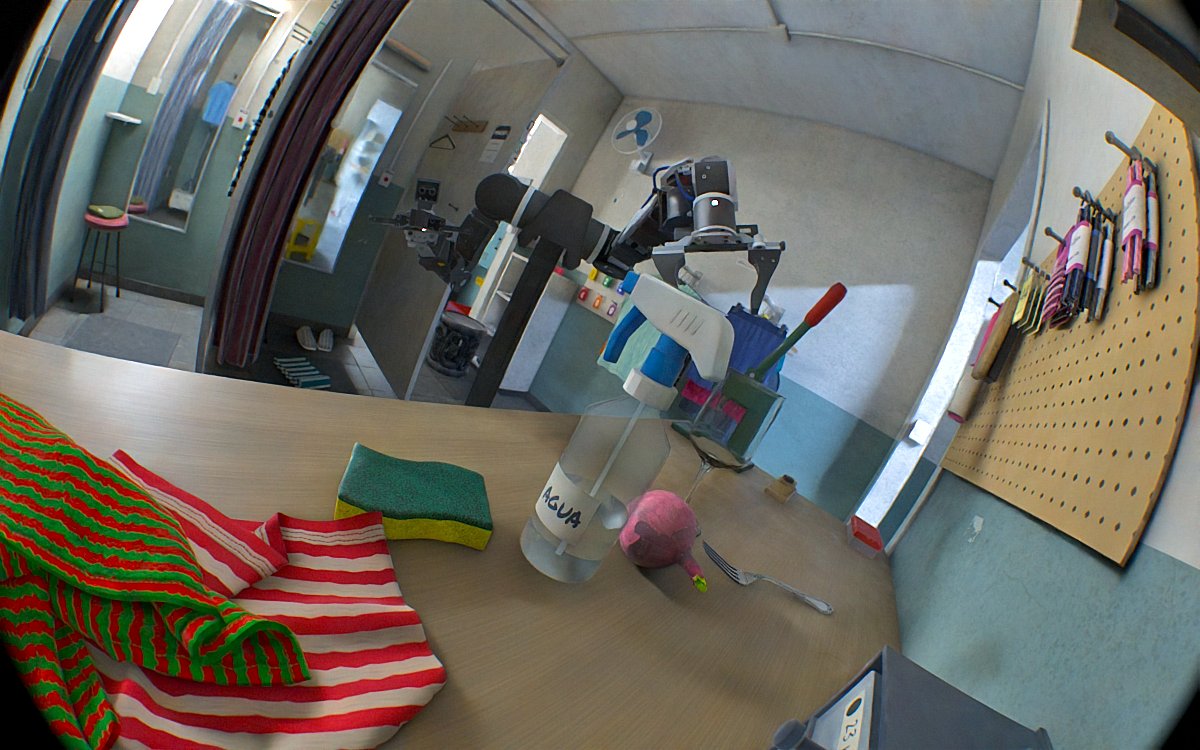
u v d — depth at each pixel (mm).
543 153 3640
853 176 1996
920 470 1614
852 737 96
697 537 436
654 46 2201
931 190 1714
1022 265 582
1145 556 62
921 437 1378
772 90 2091
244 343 1116
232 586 114
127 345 918
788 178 2237
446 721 128
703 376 241
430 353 2834
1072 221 339
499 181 784
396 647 148
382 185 2187
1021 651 136
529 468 413
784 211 2232
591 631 233
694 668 231
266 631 107
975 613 238
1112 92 154
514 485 367
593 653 215
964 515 418
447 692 144
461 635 184
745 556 438
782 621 327
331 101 988
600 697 182
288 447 236
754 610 332
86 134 464
